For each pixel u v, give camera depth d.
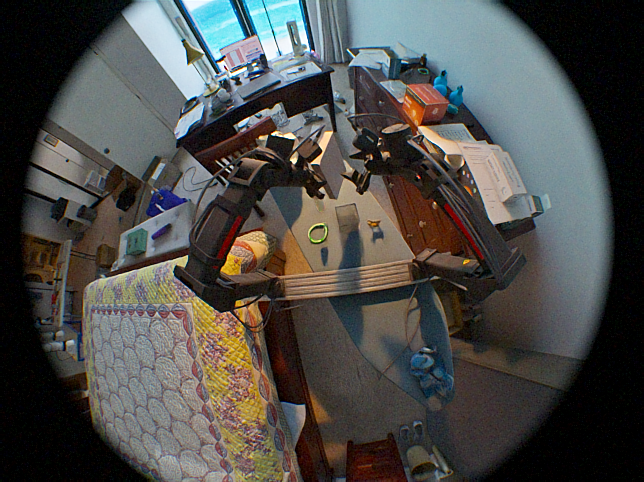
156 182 1.772
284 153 0.397
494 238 0.248
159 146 1.947
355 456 0.832
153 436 0.535
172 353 0.691
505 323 0.778
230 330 0.742
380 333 0.648
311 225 0.804
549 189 0.431
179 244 1.257
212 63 1.976
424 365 0.529
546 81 0.283
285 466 0.547
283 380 0.924
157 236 1.282
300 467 0.724
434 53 0.777
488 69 0.496
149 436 0.535
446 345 0.584
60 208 1.745
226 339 0.715
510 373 0.399
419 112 0.670
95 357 0.735
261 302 1.074
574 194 0.323
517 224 0.490
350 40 1.931
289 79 1.184
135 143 1.586
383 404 1.125
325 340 1.361
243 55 1.133
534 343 0.525
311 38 1.976
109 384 0.661
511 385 0.380
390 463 0.684
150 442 0.525
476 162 0.463
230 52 1.065
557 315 0.415
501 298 0.833
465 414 0.590
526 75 0.342
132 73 1.046
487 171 0.449
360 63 0.963
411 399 1.097
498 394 0.428
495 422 0.396
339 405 1.177
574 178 0.310
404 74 0.837
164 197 1.533
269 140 0.386
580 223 0.316
